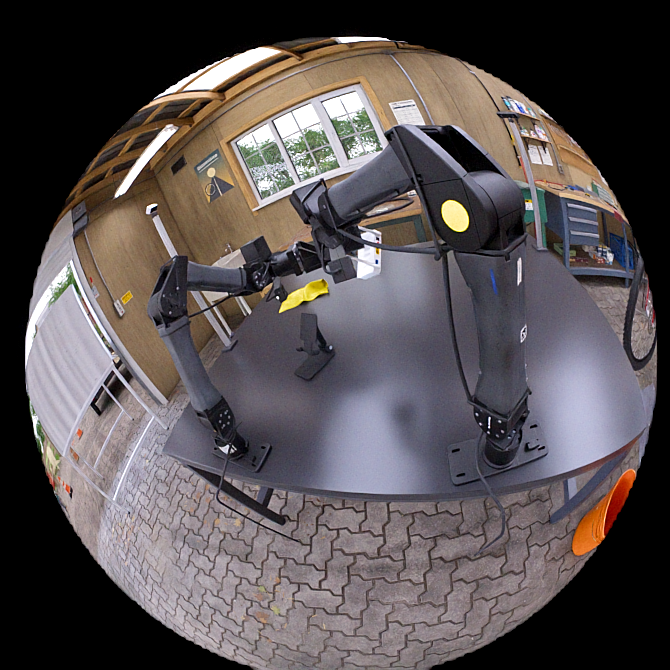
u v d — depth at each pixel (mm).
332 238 423
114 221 1740
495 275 181
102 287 1766
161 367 2578
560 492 708
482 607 491
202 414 509
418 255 1055
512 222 161
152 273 2448
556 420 348
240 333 1097
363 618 651
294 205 423
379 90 1308
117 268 1940
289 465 512
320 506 1173
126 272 2074
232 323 3431
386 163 198
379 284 963
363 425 528
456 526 865
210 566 987
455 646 336
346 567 884
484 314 223
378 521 1021
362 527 1022
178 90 628
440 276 859
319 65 1099
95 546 947
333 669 362
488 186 140
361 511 1093
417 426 479
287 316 1036
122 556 976
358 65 1067
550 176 1324
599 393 318
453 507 938
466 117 1286
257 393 733
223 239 2813
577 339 436
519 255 174
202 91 1013
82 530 1107
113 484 1765
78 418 1155
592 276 1519
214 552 1065
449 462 389
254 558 1010
